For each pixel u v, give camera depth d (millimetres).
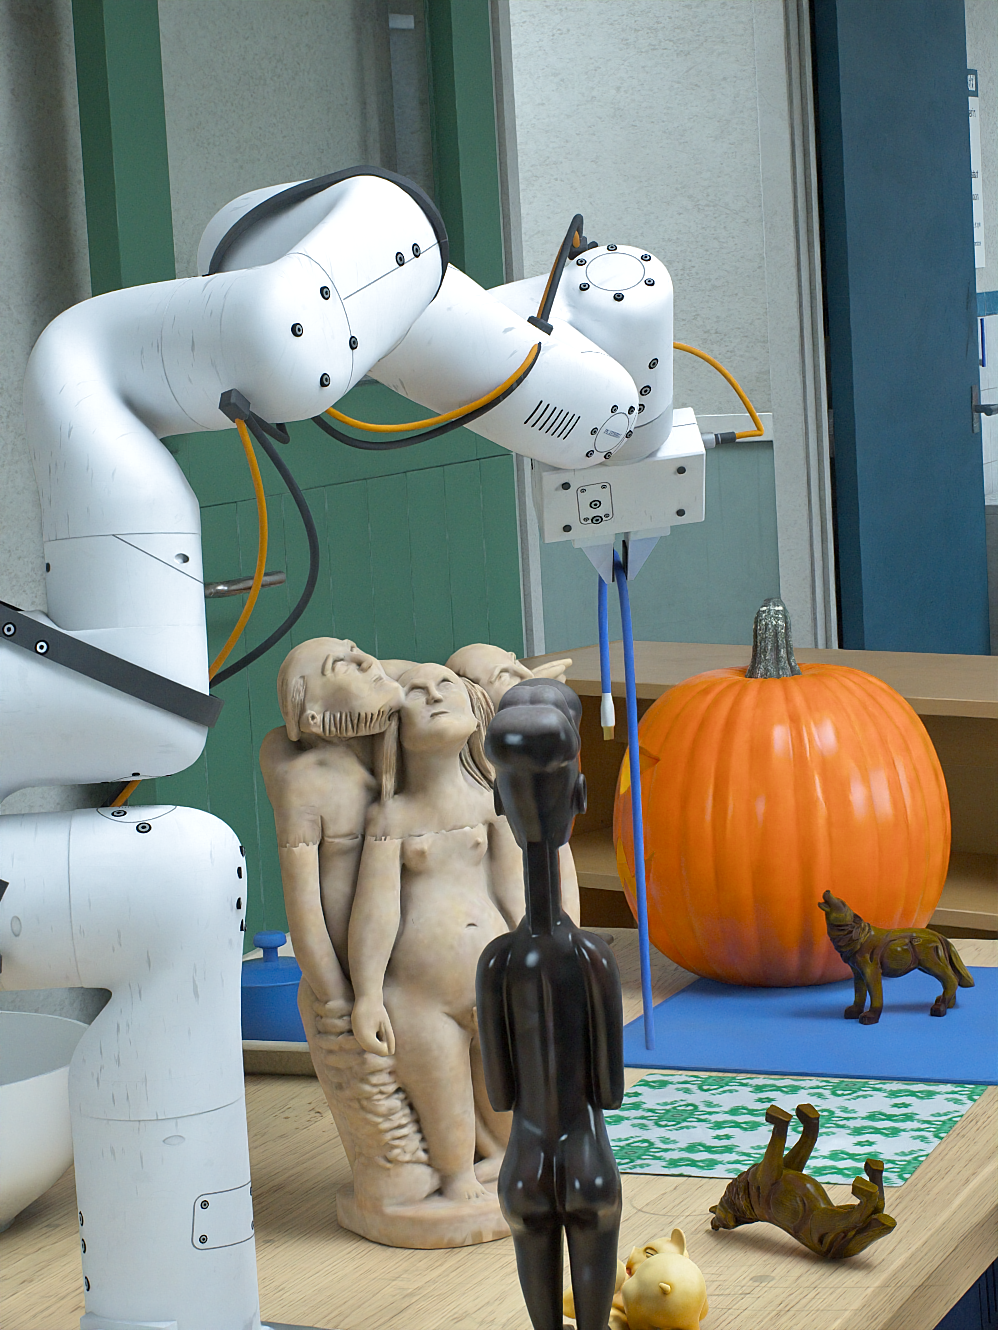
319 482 3639
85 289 3451
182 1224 1732
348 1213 2064
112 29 3254
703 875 2602
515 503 4094
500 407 1980
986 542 6283
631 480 2207
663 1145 2219
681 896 2622
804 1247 1979
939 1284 2160
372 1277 1969
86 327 1783
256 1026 2542
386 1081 2015
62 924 1709
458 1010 2019
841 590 5417
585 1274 1709
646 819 2640
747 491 5309
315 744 2007
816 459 5289
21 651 1718
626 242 5337
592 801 3861
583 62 5325
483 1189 2042
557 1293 1726
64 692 1711
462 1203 2031
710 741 2609
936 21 5895
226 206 1873
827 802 2583
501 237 4138
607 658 2376
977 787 3574
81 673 1710
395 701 1997
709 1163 2169
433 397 1978
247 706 3498
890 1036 2484
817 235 5263
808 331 5254
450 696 2002
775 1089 2355
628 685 2286
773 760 2586
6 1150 2029
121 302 1786
